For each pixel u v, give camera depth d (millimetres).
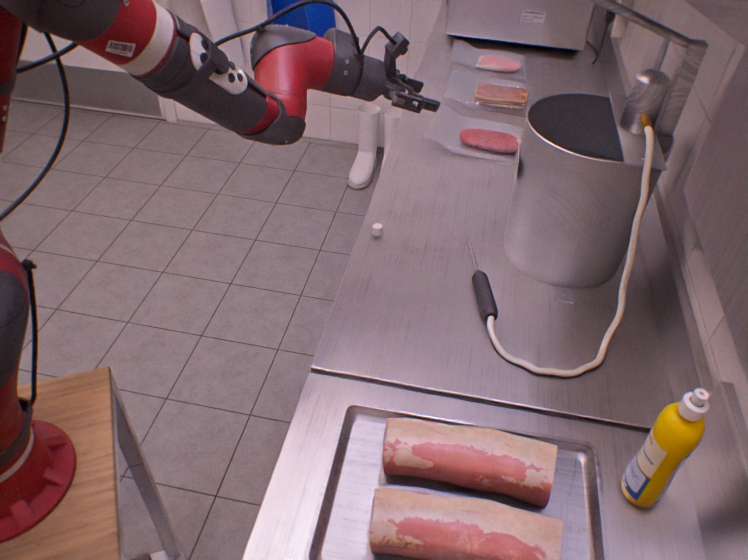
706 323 990
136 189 2980
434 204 1430
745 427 813
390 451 860
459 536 769
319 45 992
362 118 2987
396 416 966
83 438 973
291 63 957
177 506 1784
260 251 2672
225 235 2747
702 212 278
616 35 1929
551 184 1100
